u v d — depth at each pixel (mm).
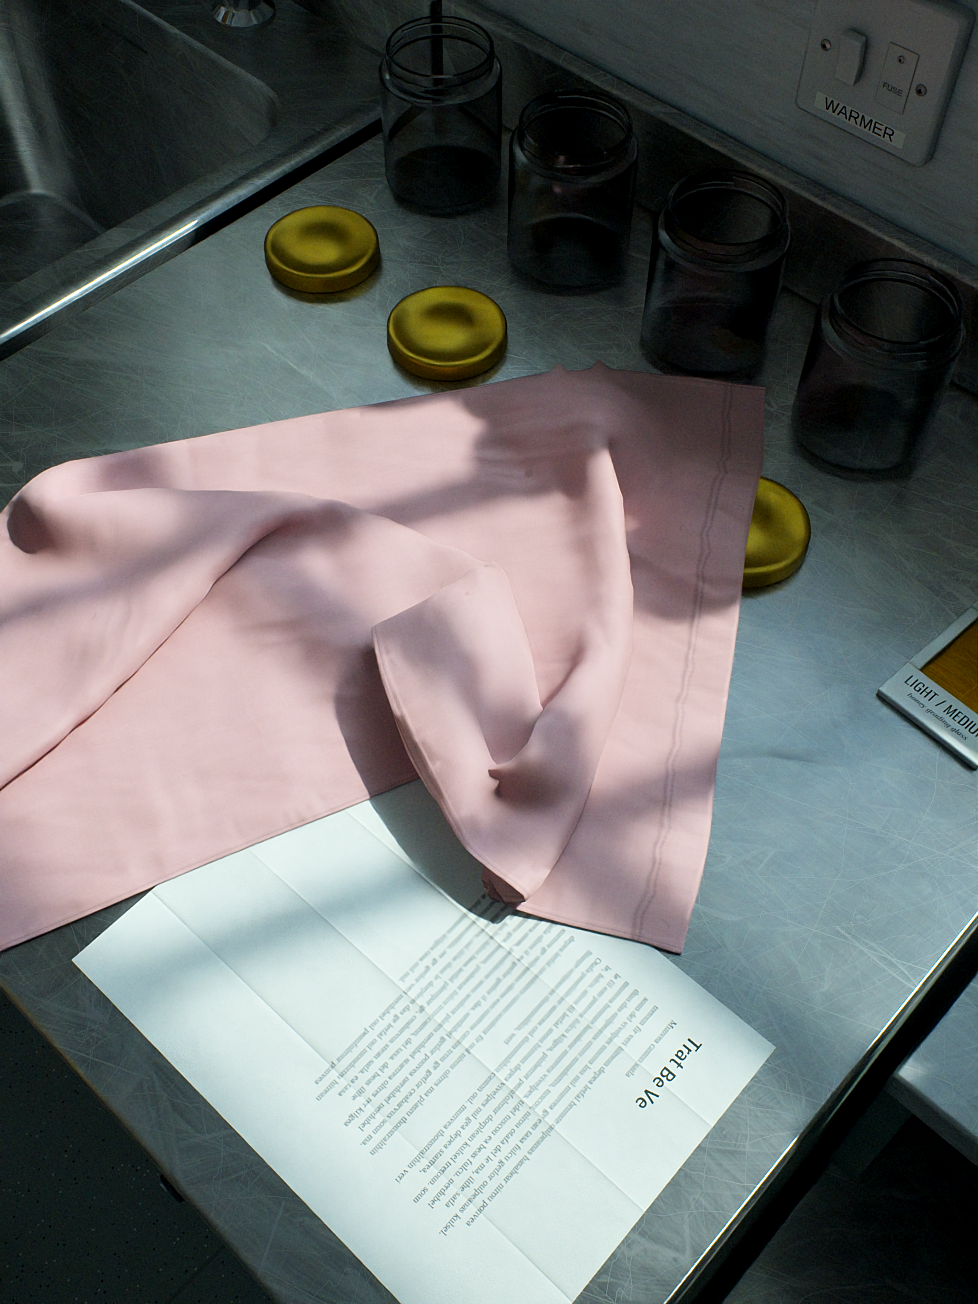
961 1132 675
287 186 936
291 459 776
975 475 772
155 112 1109
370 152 943
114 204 1252
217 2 1025
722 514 736
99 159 1223
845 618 715
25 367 822
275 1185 553
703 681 690
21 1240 1348
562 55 887
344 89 980
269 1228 543
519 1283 531
